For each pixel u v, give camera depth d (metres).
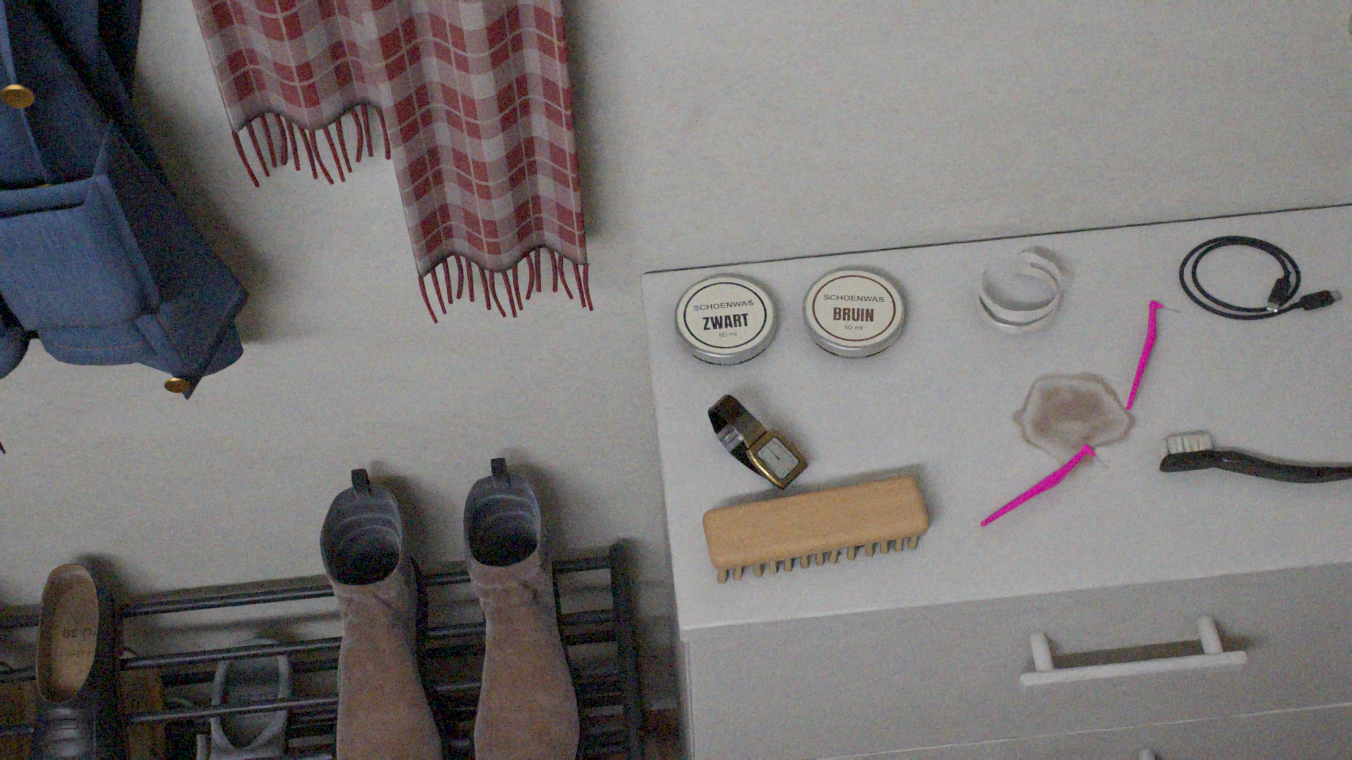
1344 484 1.299
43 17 1.070
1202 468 1.309
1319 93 1.344
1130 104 1.334
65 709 1.580
